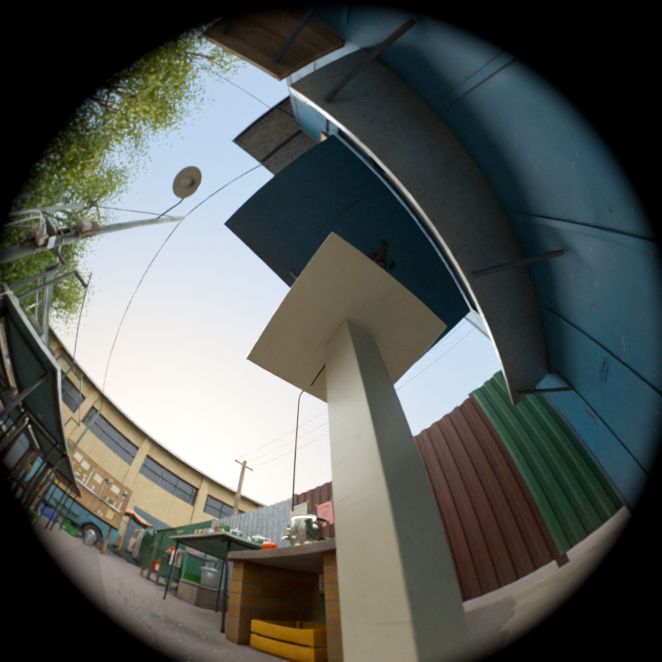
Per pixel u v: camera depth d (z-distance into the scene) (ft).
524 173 0.969
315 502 7.839
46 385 1.660
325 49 0.830
